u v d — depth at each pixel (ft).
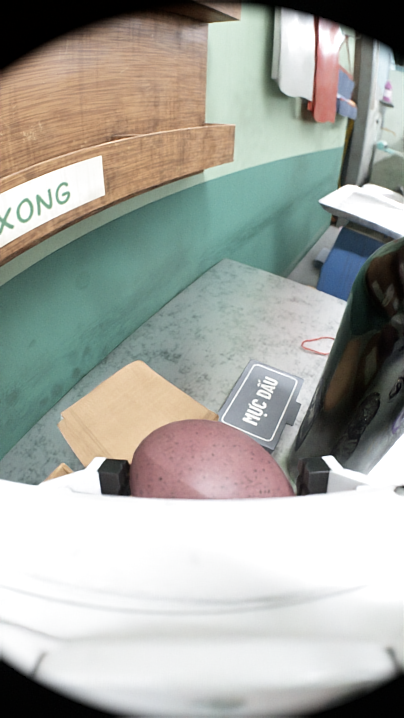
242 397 1.069
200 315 1.438
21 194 0.514
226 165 1.460
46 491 0.264
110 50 0.547
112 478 0.380
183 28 0.664
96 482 0.375
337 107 2.278
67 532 0.206
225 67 1.019
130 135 0.742
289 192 2.415
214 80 1.023
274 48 1.082
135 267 1.236
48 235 0.774
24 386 0.953
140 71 0.686
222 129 0.993
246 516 0.242
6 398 0.894
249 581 0.167
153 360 1.242
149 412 1.043
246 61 1.098
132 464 0.411
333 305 1.540
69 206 0.644
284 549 0.197
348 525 0.216
